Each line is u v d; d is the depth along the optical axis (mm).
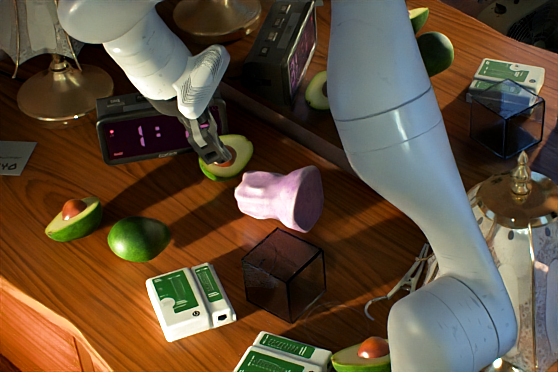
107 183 1778
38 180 1797
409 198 1021
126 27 1179
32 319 1650
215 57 1312
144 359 1489
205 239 1659
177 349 1497
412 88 988
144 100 1787
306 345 1450
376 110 984
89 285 1604
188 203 1724
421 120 994
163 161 1809
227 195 1732
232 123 1873
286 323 1517
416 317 1034
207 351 1490
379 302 1533
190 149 1811
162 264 1625
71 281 1613
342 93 996
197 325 1508
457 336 1028
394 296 1540
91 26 1171
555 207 1189
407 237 1628
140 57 1258
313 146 1840
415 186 1009
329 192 1718
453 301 1043
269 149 1811
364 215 1671
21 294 1610
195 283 1553
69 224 1634
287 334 1502
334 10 1022
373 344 1402
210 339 1506
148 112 1755
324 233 1648
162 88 1312
